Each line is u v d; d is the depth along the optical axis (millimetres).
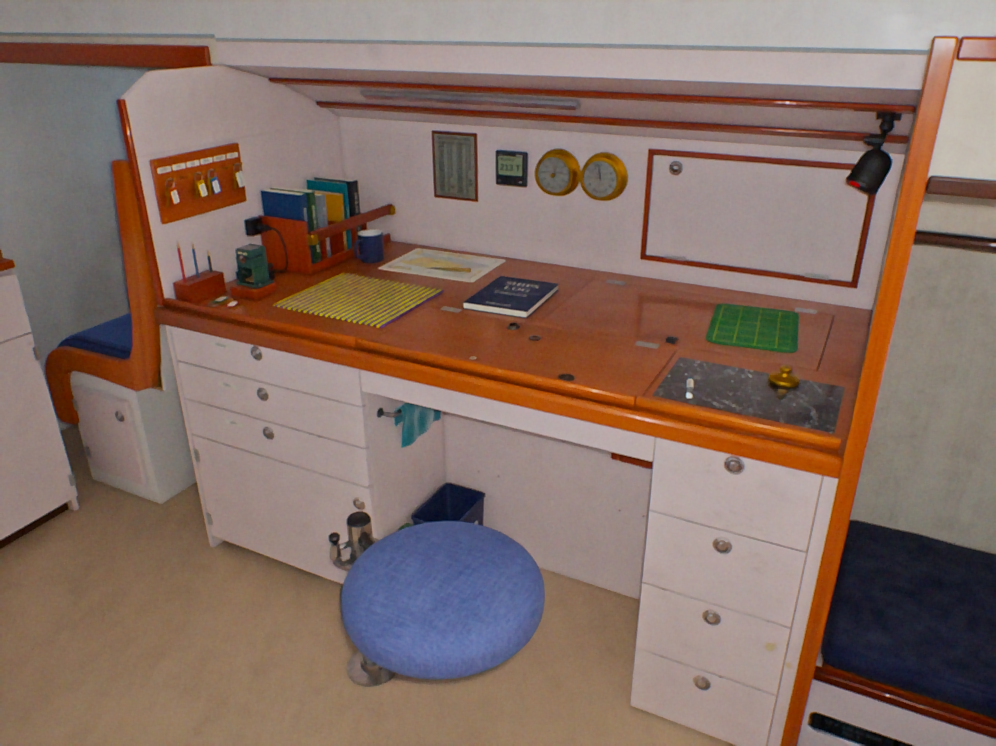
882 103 1651
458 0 1812
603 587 2354
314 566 2325
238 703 1966
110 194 3245
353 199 2577
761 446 1487
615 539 2263
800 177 2084
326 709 1949
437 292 2260
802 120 1871
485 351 1880
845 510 1454
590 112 2128
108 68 3127
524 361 1826
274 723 1911
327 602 2303
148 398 2624
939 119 1150
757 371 1768
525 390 1694
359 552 1885
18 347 2409
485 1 1784
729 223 2216
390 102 2410
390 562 1522
